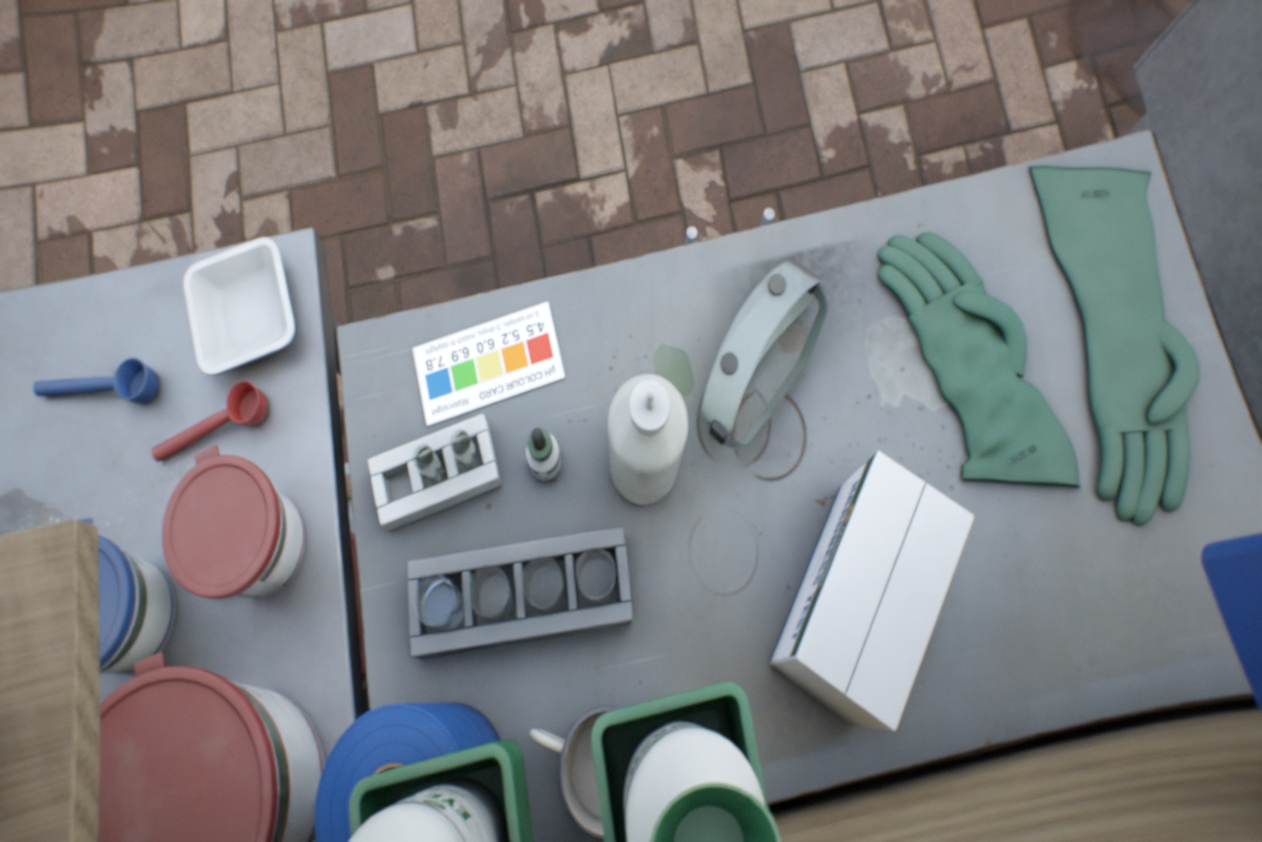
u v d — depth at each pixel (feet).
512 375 2.735
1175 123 3.828
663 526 2.632
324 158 6.044
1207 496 2.634
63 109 6.138
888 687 2.140
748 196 5.947
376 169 6.031
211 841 1.980
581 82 6.155
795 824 2.289
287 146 6.064
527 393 2.730
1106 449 2.632
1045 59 6.138
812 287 2.654
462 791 1.525
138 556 2.632
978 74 6.121
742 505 2.643
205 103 6.143
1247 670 1.683
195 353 2.772
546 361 2.744
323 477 2.679
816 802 2.538
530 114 6.100
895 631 2.169
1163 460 2.619
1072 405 2.700
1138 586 2.578
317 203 5.967
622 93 6.127
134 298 2.815
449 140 6.066
